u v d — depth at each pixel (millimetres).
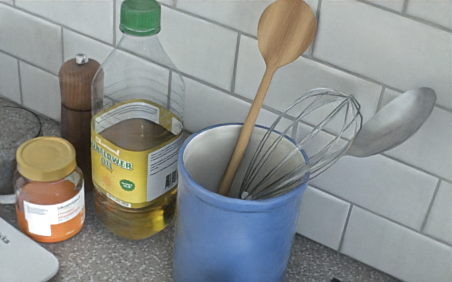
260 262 709
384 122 674
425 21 639
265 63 709
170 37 797
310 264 819
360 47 684
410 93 661
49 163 757
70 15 859
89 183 866
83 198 806
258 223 672
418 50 654
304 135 772
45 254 771
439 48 643
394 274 807
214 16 752
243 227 673
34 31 906
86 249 806
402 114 664
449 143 687
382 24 660
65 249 803
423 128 693
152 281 779
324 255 832
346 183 776
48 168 749
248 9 726
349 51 692
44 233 792
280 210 673
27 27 909
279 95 762
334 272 812
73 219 797
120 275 781
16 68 964
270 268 723
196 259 717
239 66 769
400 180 738
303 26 696
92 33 856
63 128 829
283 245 715
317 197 807
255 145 752
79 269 782
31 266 755
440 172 709
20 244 778
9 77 980
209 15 755
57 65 916
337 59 704
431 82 664
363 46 682
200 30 771
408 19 646
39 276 746
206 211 673
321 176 789
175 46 800
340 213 802
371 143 669
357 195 777
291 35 701
